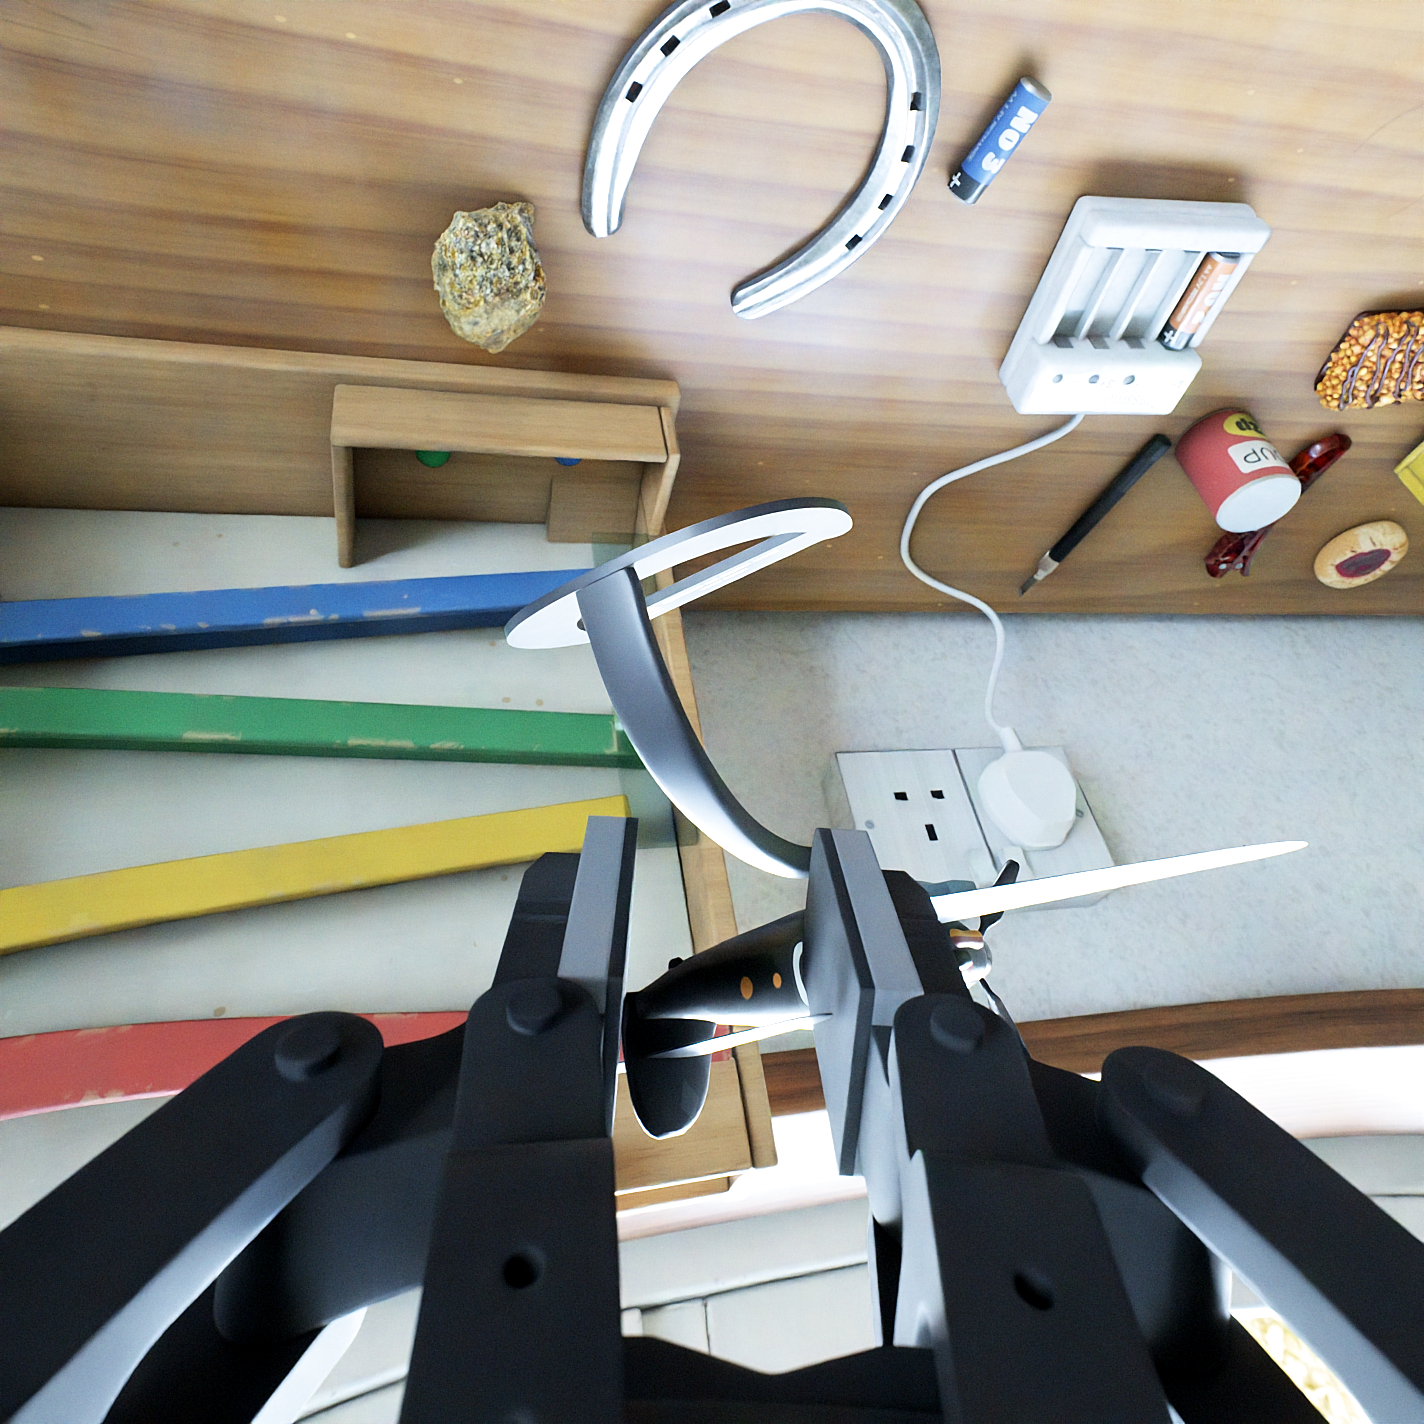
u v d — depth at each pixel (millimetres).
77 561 455
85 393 429
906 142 417
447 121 383
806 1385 70
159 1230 76
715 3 361
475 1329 64
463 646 471
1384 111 455
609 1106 109
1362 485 659
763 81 392
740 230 438
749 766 596
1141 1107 94
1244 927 605
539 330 458
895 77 395
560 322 457
